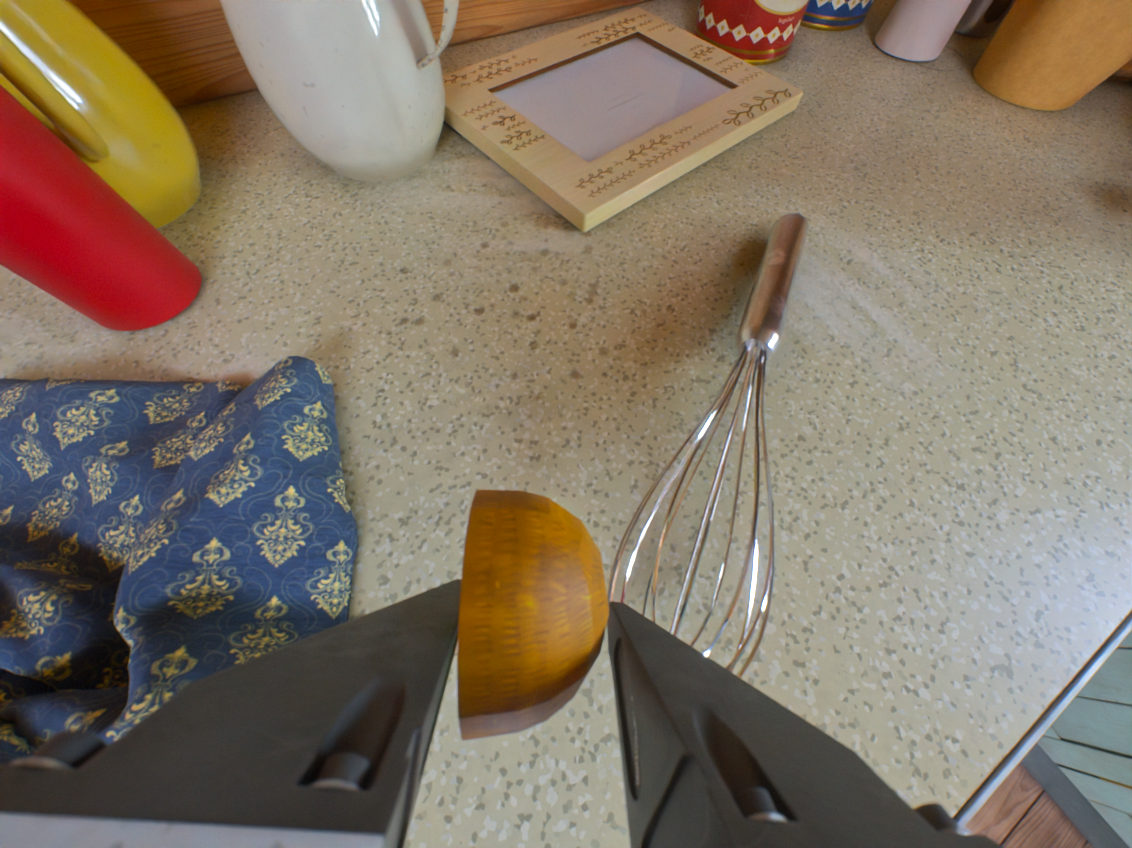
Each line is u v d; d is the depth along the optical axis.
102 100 0.191
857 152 0.300
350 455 0.180
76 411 0.163
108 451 0.158
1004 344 0.222
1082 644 0.156
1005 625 0.158
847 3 0.373
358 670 0.060
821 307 0.229
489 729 0.078
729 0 0.325
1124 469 0.190
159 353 0.201
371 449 0.182
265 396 0.162
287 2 0.181
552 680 0.077
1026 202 0.280
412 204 0.257
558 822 0.128
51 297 0.214
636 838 0.066
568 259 0.240
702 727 0.064
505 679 0.073
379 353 0.205
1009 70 0.328
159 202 0.226
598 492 0.176
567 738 0.137
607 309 0.224
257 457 0.147
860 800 0.054
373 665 0.062
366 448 0.182
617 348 0.212
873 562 0.167
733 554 0.167
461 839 0.125
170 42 0.269
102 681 0.132
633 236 0.251
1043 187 0.288
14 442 0.164
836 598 0.160
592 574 0.088
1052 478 0.187
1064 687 0.149
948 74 0.359
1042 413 0.202
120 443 0.162
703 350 0.213
